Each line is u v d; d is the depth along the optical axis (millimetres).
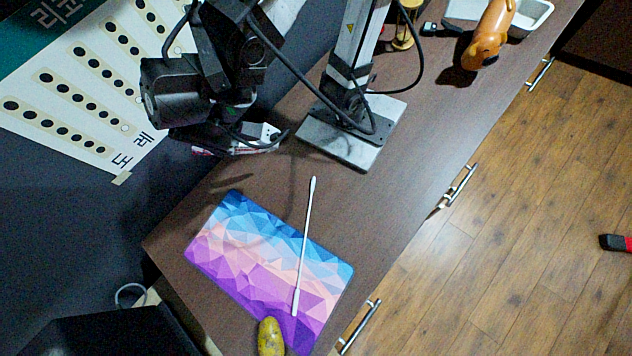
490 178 1343
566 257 1156
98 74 361
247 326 486
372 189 548
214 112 321
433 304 1172
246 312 496
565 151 1332
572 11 637
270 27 262
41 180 384
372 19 372
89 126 389
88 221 480
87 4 312
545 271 1149
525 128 1415
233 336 483
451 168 537
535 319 1090
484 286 1165
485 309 1132
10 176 353
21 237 408
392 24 721
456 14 691
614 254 1130
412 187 535
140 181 517
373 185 551
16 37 284
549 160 1329
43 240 437
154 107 254
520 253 1191
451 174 532
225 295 514
